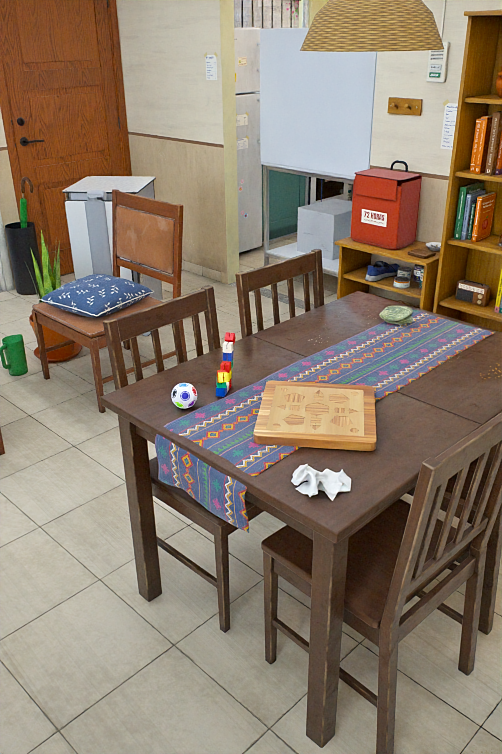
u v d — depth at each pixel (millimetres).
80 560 2406
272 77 4376
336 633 1598
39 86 4640
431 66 3329
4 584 2306
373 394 1843
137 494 2022
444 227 3304
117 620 2159
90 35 4786
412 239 3657
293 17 10392
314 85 4159
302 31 4092
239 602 2220
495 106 3196
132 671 1986
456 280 3550
